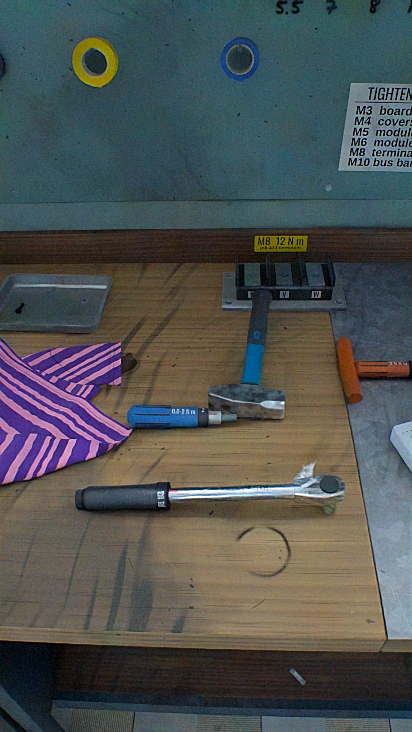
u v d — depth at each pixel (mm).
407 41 841
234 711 1163
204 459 781
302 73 880
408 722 1306
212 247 1098
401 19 820
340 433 805
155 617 626
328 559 669
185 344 953
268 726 1313
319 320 987
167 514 720
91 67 886
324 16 823
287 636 607
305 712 1151
